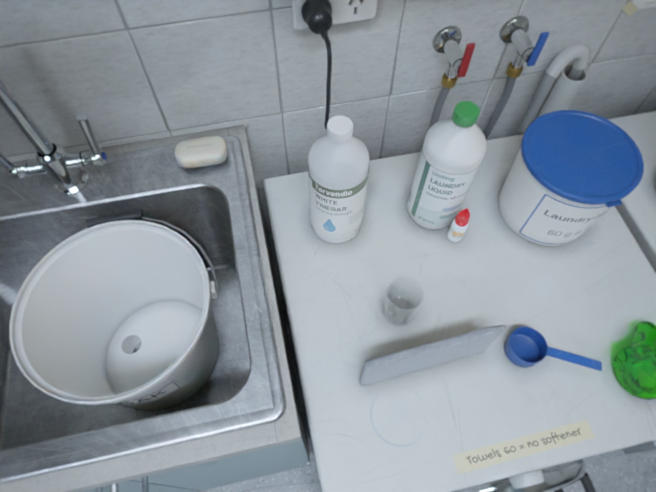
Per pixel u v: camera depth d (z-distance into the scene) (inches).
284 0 26.54
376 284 30.09
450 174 26.60
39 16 24.42
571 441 25.57
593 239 31.65
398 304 29.43
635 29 34.19
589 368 27.50
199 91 30.68
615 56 36.17
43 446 23.60
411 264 30.77
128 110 30.78
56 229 32.05
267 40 28.51
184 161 31.01
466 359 27.76
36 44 25.67
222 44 28.09
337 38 29.45
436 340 28.32
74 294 32.15
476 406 26.48
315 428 25.94
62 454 23.42
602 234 31.84
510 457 25.19
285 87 31.91
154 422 24.14
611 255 31.07
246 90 31.43
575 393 26.82
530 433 25.80
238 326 37.82
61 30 25.30
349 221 29.25
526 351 27.91
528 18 31.28
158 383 27.10
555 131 28.53
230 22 26.99
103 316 35.48
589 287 29.97
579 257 31.00
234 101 32.01
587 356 27.84
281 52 29.46
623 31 34.11
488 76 35.12
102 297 34.55
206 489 49.78
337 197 26.70
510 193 30.49
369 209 32.83
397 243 31.53
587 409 26.40
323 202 27.53
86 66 27.44
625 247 31.36
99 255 31.94
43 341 29.24
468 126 24.78
